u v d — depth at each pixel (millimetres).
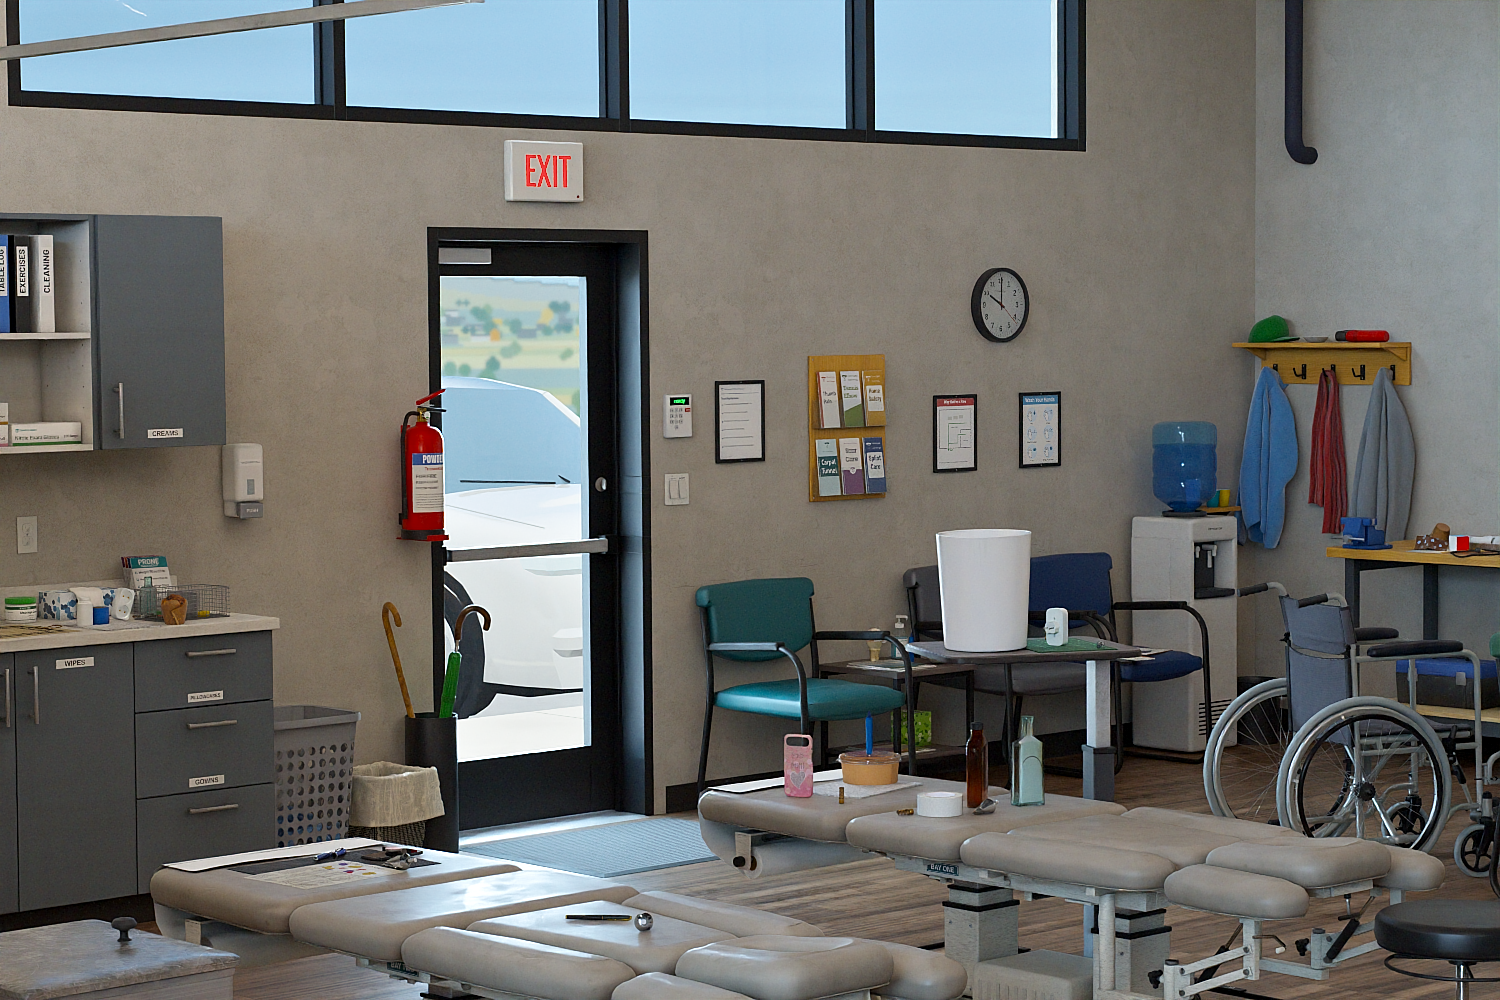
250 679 10031
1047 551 13341
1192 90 13854
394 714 11126
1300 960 9187
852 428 12539
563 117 11540
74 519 10256
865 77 12548
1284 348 14057
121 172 10326
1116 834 7775
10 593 10090
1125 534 13666
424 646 11202
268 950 7183
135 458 10397
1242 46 14068
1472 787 12479
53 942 4432
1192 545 13381
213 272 10169
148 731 9791
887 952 6093
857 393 12526
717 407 12060
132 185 10354
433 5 6053
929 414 12844
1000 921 8187
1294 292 14032
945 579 8428
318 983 8976
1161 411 13794
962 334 12954
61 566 10230
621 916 6520
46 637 9522
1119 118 13544
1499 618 13331
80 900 9654
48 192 10152
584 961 6119
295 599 10833
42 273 9806
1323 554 13978
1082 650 8409
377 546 11052
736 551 12171
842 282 12494
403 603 11135
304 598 10857
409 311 11107
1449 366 13457
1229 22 14003
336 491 10929
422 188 11126
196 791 10363
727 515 12134
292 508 10812
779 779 8720
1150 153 13685
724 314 12087
